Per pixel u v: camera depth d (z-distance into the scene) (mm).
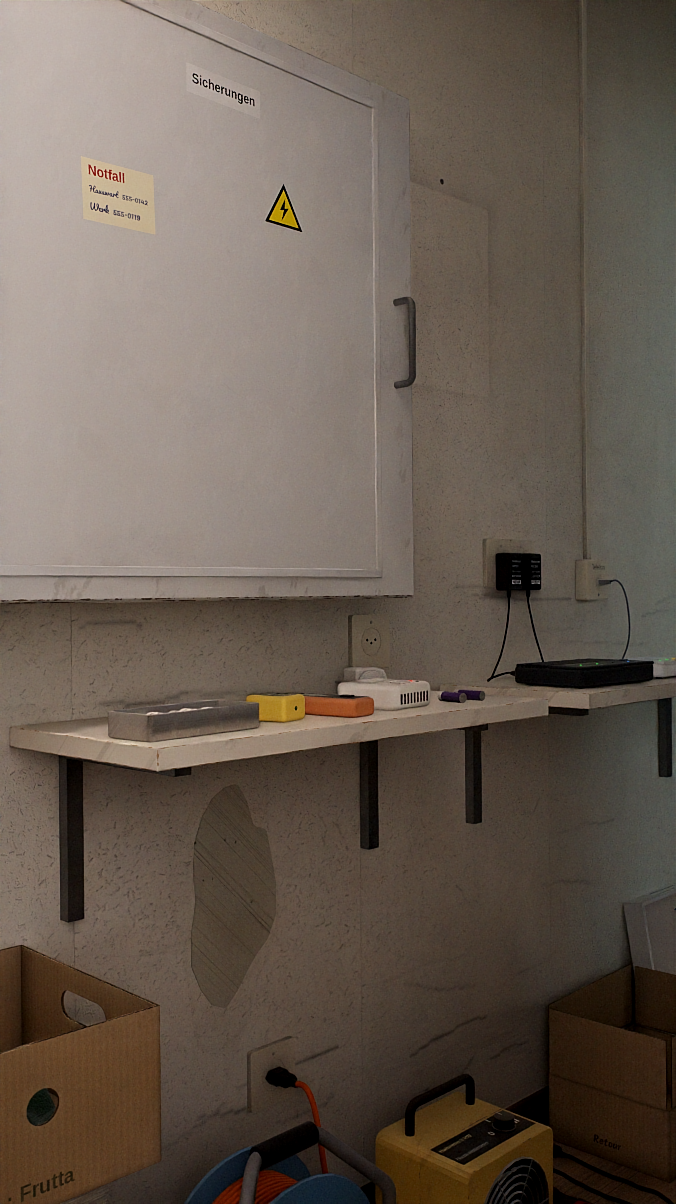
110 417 1326
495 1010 2099
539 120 2212
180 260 1399
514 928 2142
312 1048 1769
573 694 1799
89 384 1306
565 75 2276
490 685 1946
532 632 2188
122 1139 1143
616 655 2402
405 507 1692
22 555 1245
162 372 1379
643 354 2486
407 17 1938
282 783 1727
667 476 2557
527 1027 2170
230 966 1651
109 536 1324
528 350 2183
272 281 1506
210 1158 1625
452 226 2021
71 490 1289
